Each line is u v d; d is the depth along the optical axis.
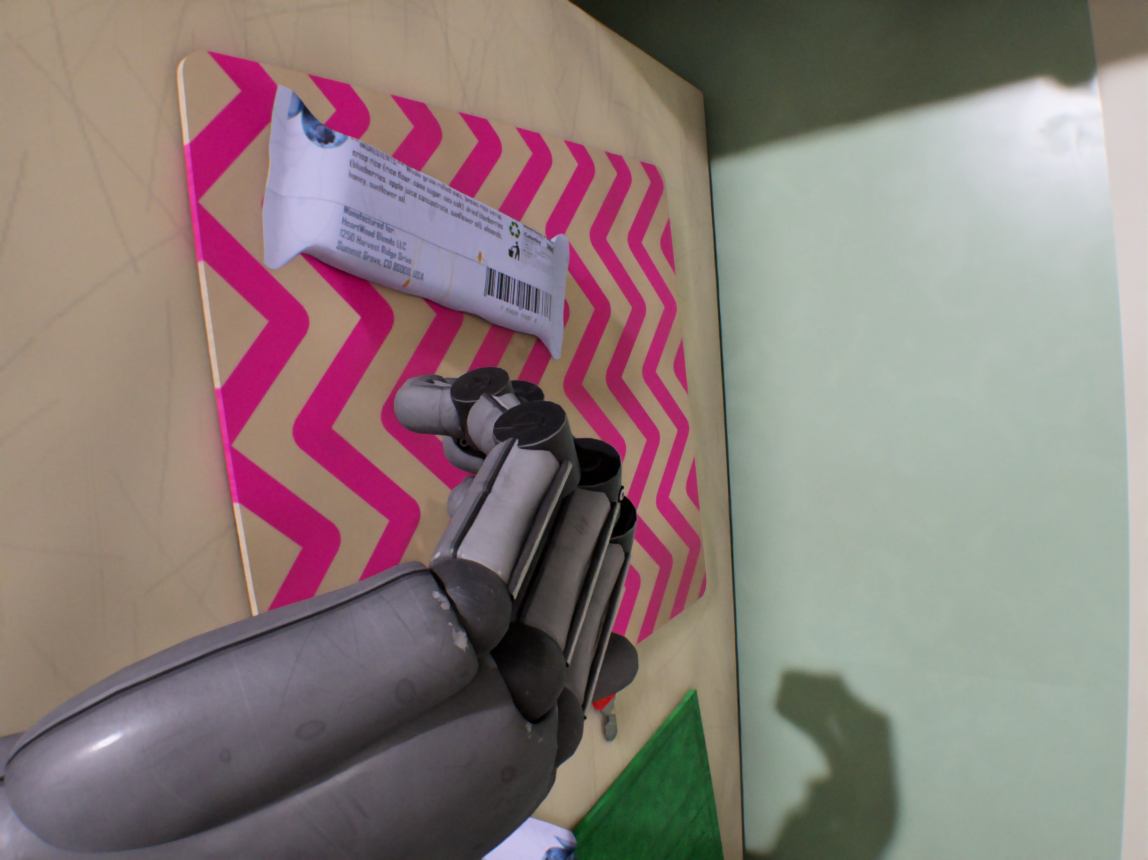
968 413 0.429
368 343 0.268
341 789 0.097
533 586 0.126
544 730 0.118
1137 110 0.368
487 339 0.319
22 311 0.180
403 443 0.279
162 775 0.084
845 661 0.480
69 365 0.190
